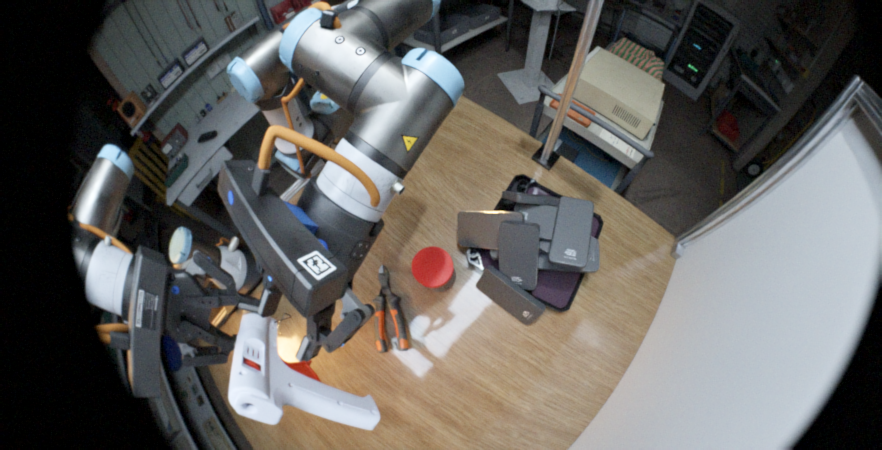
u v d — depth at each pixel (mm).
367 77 164
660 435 160
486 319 458
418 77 177
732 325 202
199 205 1371
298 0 946
